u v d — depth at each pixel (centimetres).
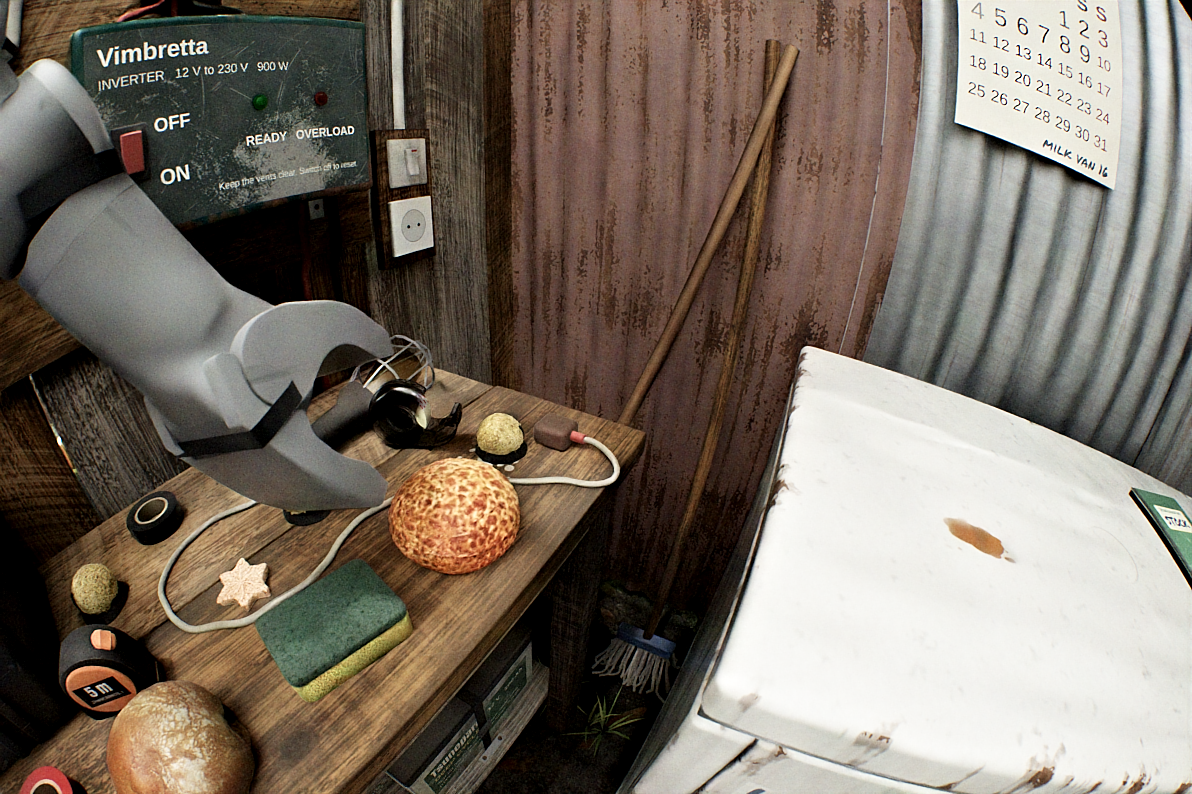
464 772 67.9
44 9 13.7
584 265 86.7
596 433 51.4
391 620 27.3
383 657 27.9
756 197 57.9
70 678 16.3
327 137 39.1
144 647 22.6
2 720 12.3
